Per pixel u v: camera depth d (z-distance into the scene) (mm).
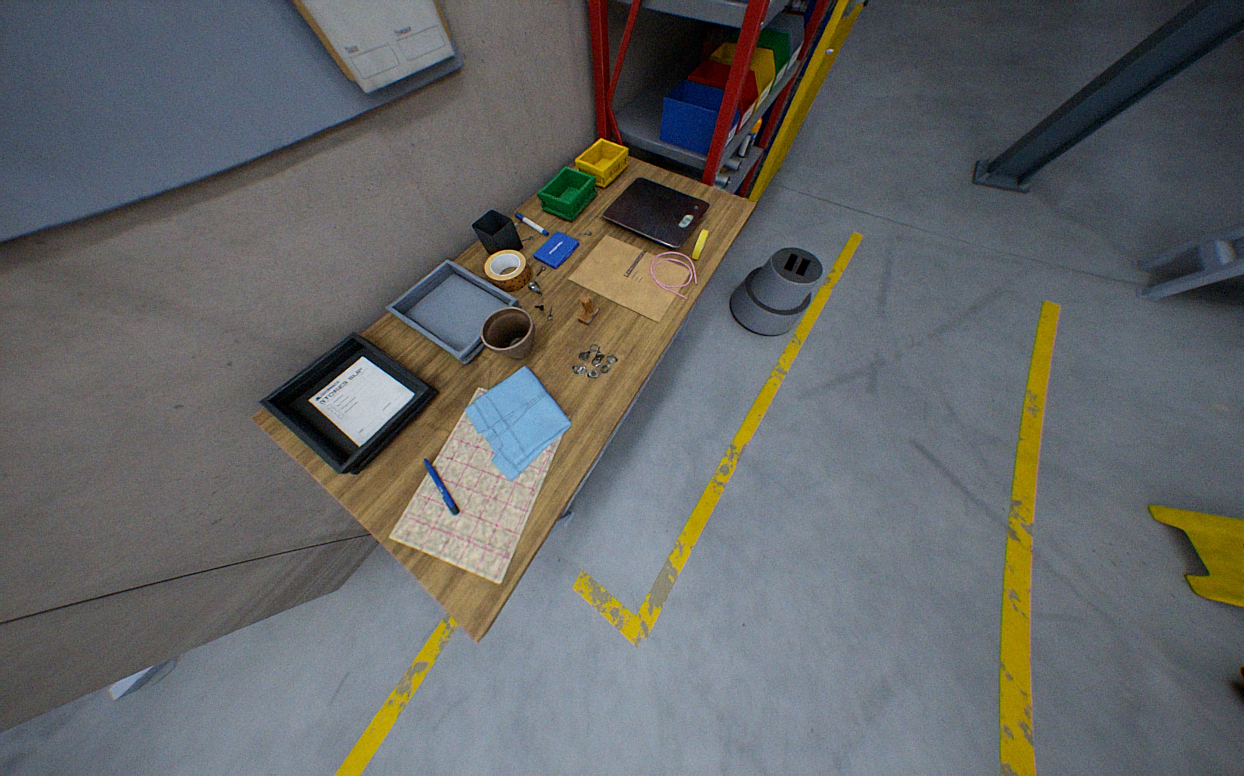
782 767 984
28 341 441
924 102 2935
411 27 540
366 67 515
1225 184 2236
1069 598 1189
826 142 2671
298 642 1128
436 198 749
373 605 1166
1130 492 1357
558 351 700
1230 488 1376
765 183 2146
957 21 3724
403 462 585
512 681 1064
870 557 1225
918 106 2906
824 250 2047
